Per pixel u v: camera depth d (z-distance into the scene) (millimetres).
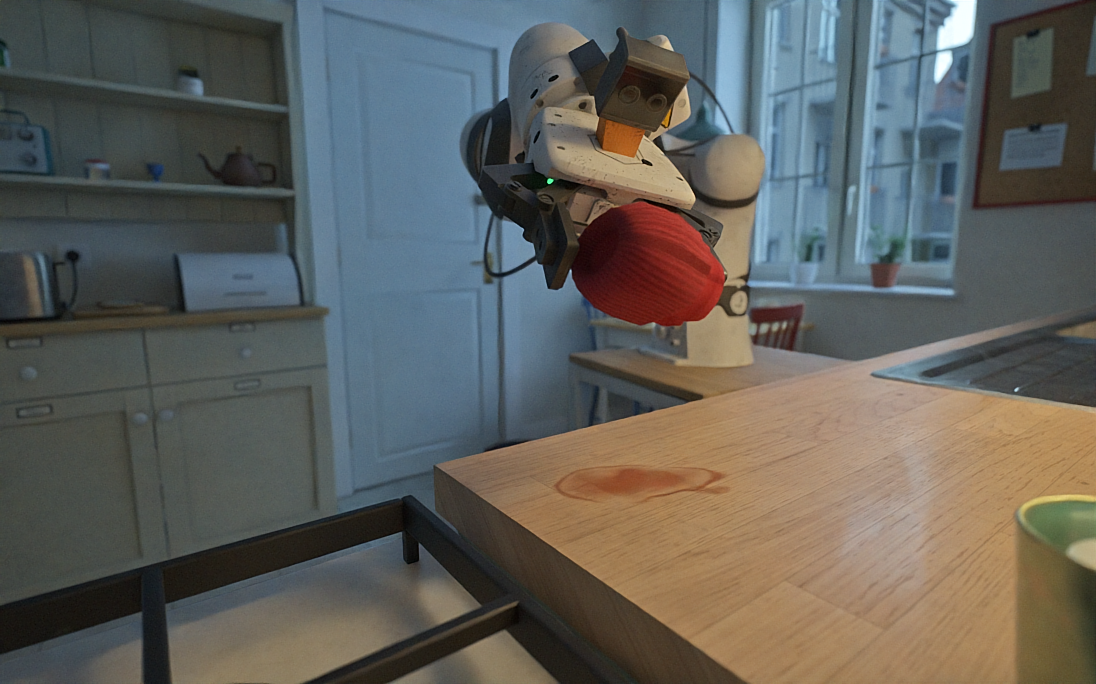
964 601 232
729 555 269
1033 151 1844
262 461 1857
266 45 2077
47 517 1547
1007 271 1940
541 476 368
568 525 301
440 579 325
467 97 2616
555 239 290
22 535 1520
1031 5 1825
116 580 254
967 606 229
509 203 318
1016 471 370
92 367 1561
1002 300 1959
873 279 2366
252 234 2150
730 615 225
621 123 347
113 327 1559
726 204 896
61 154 1778
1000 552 270
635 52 312
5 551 1503
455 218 2647
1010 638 210
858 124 2521
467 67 2596
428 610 296
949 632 213
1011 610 226
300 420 1914
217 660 261
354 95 2315
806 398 562
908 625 218
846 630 215
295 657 262
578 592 265
